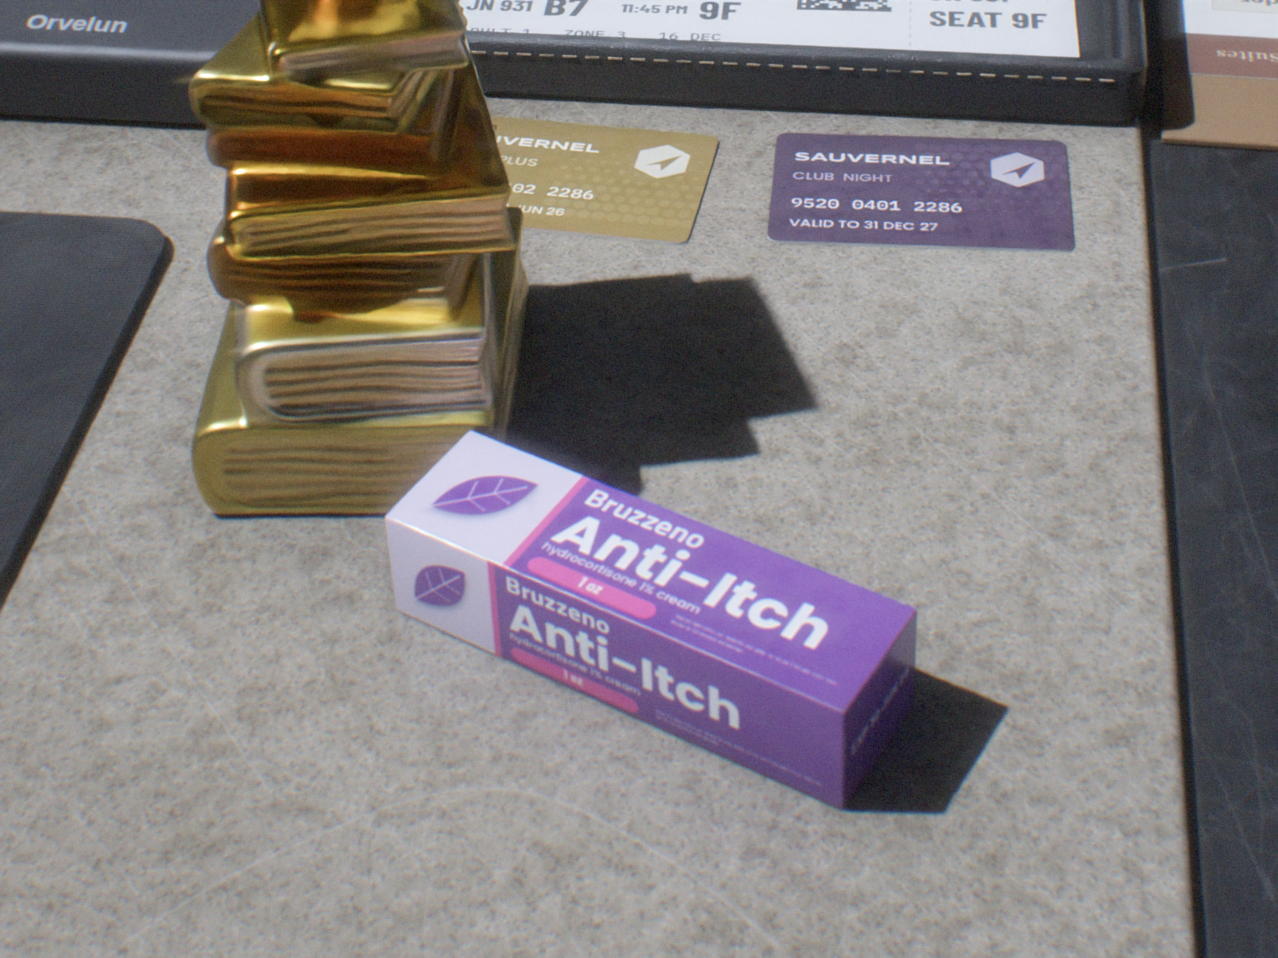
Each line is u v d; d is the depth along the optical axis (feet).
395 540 1.841
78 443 2.061
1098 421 2.049
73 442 2.059
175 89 2.433
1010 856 1.674
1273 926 1.639
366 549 1.944
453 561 1.815
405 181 1.888
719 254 2.260
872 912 1.638
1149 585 1.887
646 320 2.180
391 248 1.894
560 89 2.474
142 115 2.455
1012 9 2.565
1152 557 1.913
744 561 1.783
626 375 2.117
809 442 2.037
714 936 1.625
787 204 2.319
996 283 2.212
